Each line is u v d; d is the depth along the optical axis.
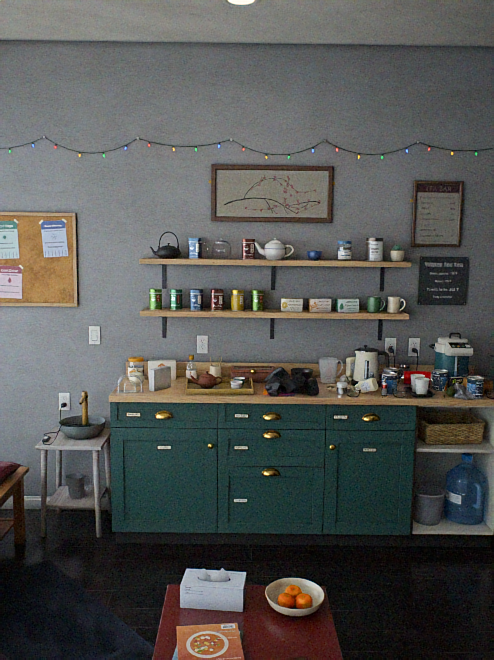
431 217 3.921
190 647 2.029
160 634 2.114
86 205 3.915
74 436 3.786
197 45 3.795
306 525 3.617
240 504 3.608
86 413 3.948
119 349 4.031
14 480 3.498
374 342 4.029
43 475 3.724
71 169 3.887
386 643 2.805
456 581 3.329
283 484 3.594
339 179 3.898
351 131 3.861
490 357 3.969
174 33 3.633
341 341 4.028
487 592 3.227
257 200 3.906
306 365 4.013
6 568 3.401
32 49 3.796
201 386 3.661
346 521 3.623
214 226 3.933
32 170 3.887
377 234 3.942
